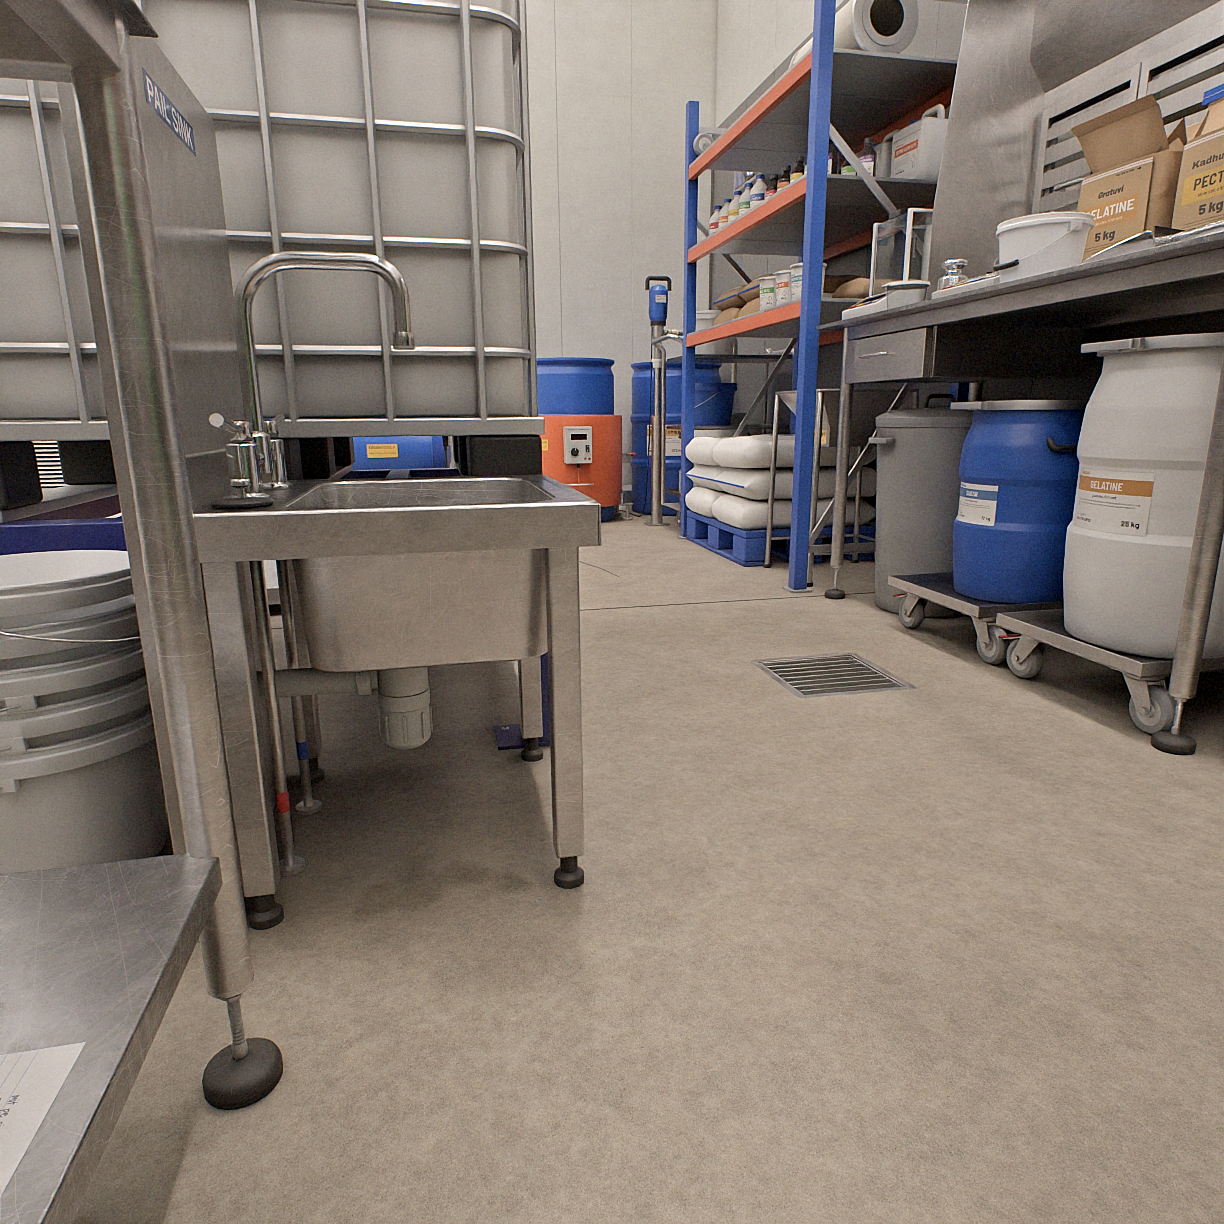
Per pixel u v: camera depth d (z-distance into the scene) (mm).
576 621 1000
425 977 914
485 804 1320
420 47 1282
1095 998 873
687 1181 669
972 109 2297
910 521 2438
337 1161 689
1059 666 2012
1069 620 1785
